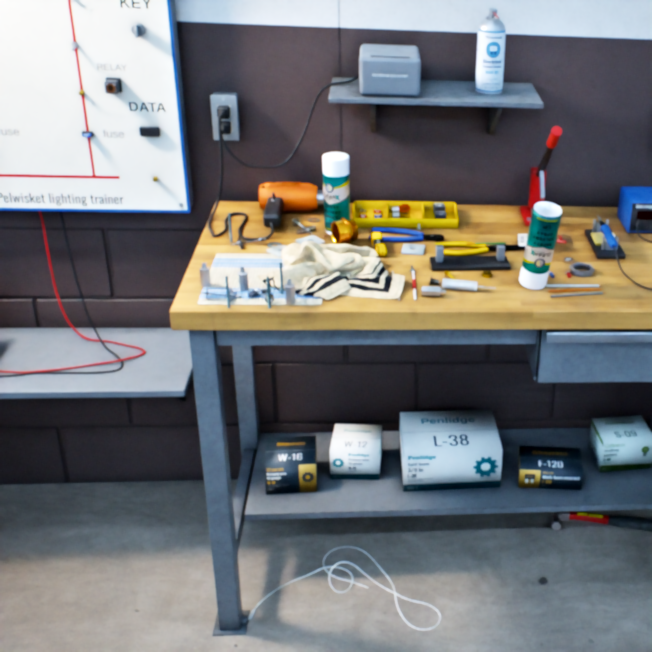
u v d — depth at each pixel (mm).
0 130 2282
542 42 2393
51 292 2544
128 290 2566
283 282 2009
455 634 2393
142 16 2201
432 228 2378
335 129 2434
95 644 2297
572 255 2280
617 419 2741
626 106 2495
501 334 2075
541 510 2535
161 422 2765
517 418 2908
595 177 2576
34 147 2309
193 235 2517
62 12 2178
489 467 2557
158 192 2395
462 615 2452
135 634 2332
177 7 2257
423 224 2370
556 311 2014
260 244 2229
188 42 2296
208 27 2285
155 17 2206
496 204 2578
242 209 2415
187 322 1926
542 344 2076
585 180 2576
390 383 2794
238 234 2273
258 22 2293
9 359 2435
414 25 2338
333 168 2230
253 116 2395
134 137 2326
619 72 2451
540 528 2773
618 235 2410
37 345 2505
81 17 2187
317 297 1998
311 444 2562
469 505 2515
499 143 2501
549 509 2537
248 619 2387
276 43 2320
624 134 2529
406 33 2345
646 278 2188
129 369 2427
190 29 2283
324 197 2278
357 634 2374
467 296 2050
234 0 2264
